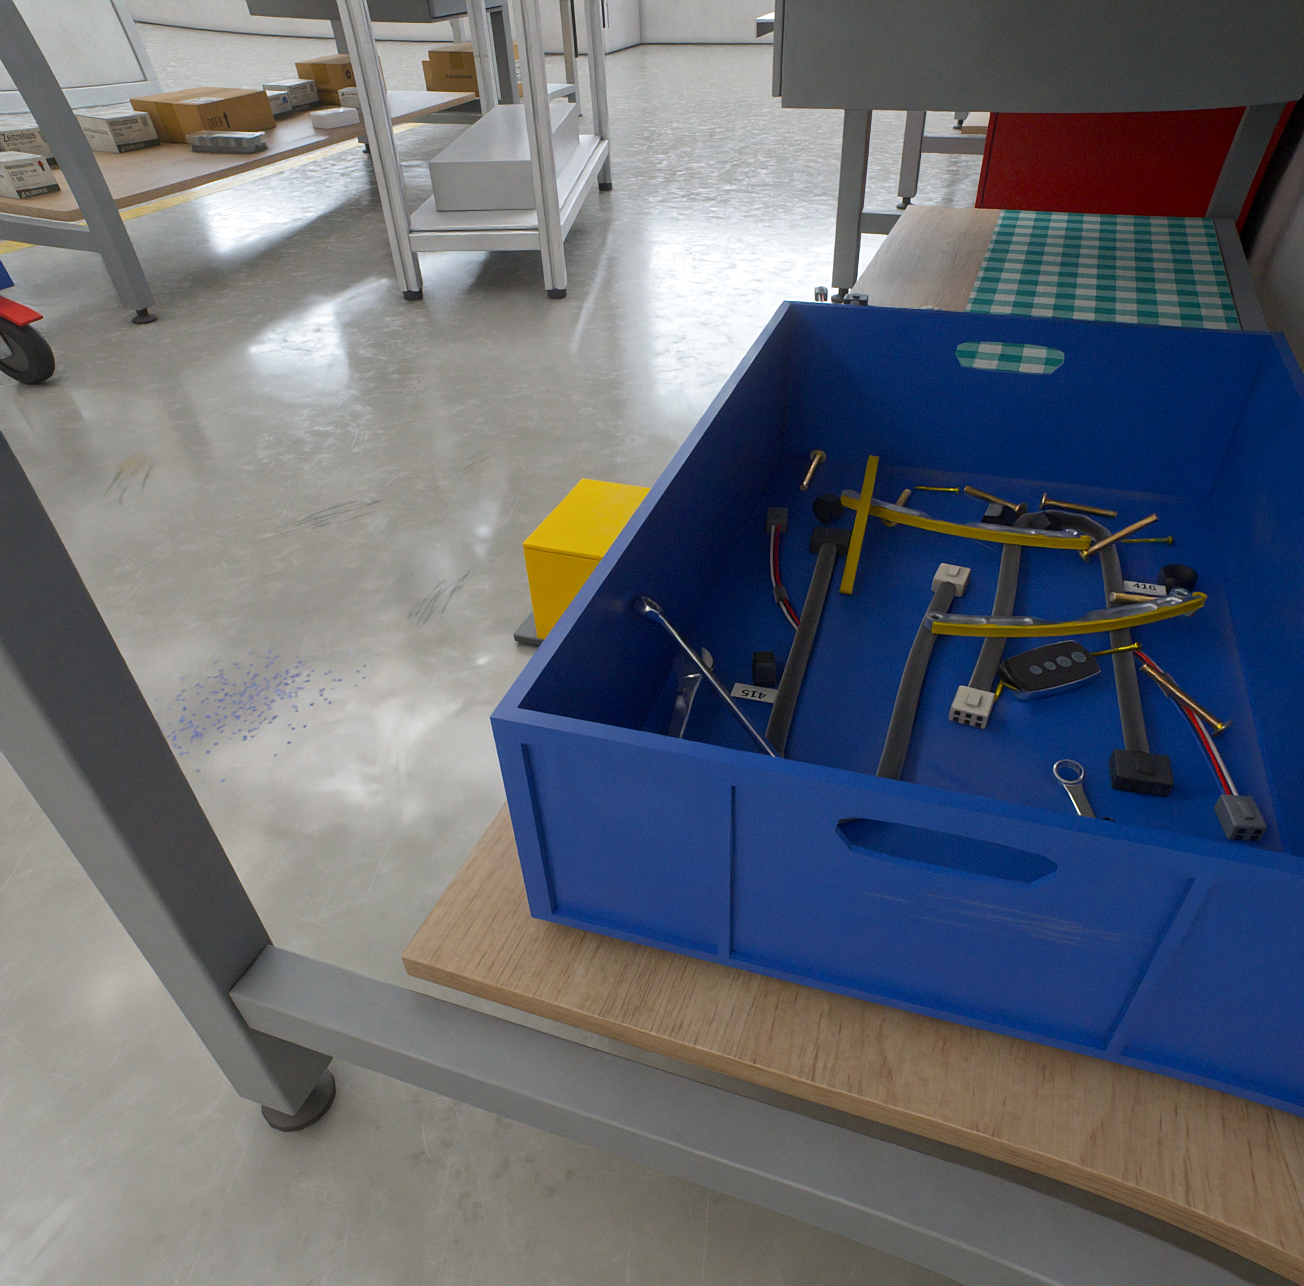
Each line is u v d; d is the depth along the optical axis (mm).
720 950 493
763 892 460
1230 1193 420
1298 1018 403
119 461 1464
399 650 1064
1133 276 1415
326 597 1152
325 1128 643
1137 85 1238
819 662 693
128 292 1929
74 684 400
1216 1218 414
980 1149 447
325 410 1595
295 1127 640
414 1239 588
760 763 401
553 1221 593
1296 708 574
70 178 1807
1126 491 879
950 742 623
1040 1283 414
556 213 1913
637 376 1677
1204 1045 433
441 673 1029
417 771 911
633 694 608
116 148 2374
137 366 1782
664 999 498
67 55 4072
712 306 1959
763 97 4090
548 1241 584
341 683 1021
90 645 403
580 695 513
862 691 666
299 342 1859
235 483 1395
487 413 1569
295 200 2818
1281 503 668
